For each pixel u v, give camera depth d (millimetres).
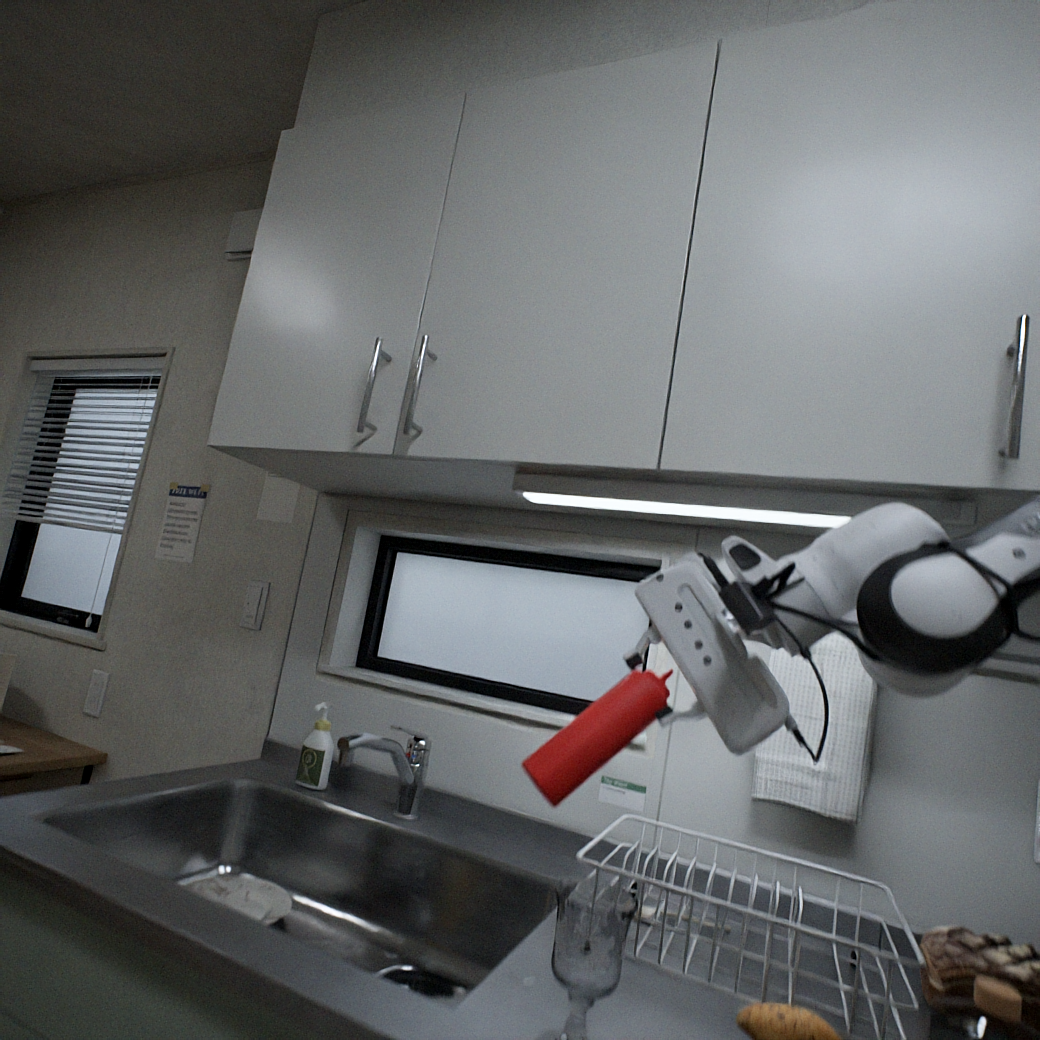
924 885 986
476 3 1248
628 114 1034
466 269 1103
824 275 869
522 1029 646
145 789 1157
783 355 871
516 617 1471
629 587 1383
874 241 852
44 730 1828
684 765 1151
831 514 859
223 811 1291
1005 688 991
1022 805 958
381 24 1342
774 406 863
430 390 1086
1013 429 715
